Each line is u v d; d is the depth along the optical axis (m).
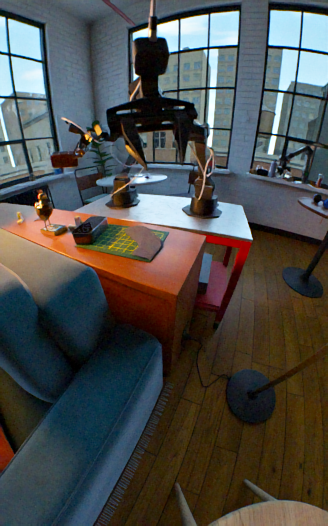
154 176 1.555
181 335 0.615
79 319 0.280
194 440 0.519
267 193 1.941
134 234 0.531
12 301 0.187
